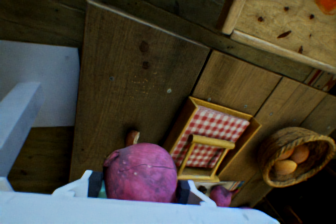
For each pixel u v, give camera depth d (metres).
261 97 0.419
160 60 0.295
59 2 0.785
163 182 0.152
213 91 0.367
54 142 1.201
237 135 0.435
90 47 0.254
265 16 0.309
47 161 1.279
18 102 0.781
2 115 0.700
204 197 0.154
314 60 0.380
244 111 0.431
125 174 0.146
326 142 0.525
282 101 0.450
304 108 0.496
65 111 1.078
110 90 0.301
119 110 0.330
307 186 2.580
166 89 0.332
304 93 0.456
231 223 0.119
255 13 0.300
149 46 0.276
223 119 0.385
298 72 1.466
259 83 0.390
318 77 1.562
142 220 0.106
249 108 0.430
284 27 0.332
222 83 0.361
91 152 0.371
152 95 0.331
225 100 0.391
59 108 1.056
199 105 0.360
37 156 1.229
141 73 0.299
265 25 0.319
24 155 1.196
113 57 0.271
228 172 0.591
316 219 2.521
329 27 0.362
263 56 1.269
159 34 0.270
